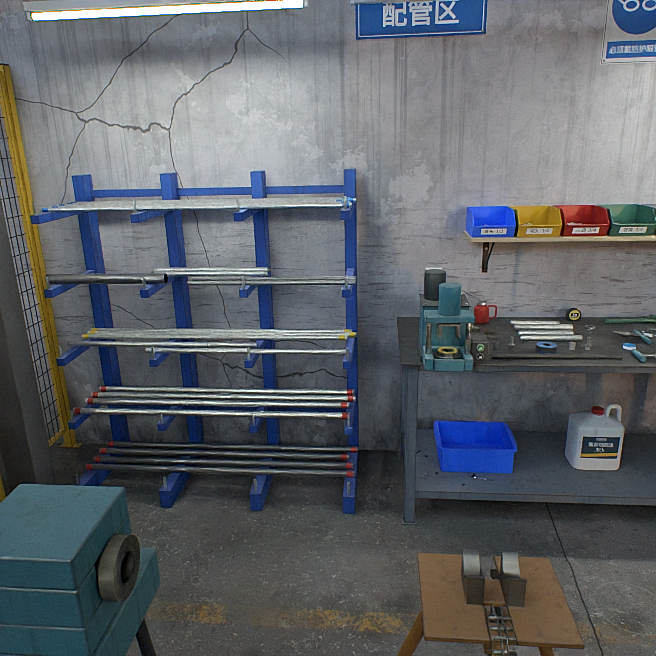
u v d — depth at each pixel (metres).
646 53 2.707
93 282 2.812
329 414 2.906
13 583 1.089
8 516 1.191
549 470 2.907
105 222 3.201
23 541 1.115
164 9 2.442
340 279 2.749
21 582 1.086
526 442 3.176
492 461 2.874
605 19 2.679
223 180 3.071
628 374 3.199
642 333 2.830
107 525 1.200
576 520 2.809
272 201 2.776
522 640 1.100
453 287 2.327
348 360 2.725
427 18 2.745
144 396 3.193
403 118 2.895
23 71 2.991
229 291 3.260
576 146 2.862
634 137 2.826
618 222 2.943
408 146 2.934
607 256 3.013
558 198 2.946
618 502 2.692
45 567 1.069
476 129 2.880
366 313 3.227
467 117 2.866
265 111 2.944
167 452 3.282
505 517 2.845
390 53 2.808
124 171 3.104
